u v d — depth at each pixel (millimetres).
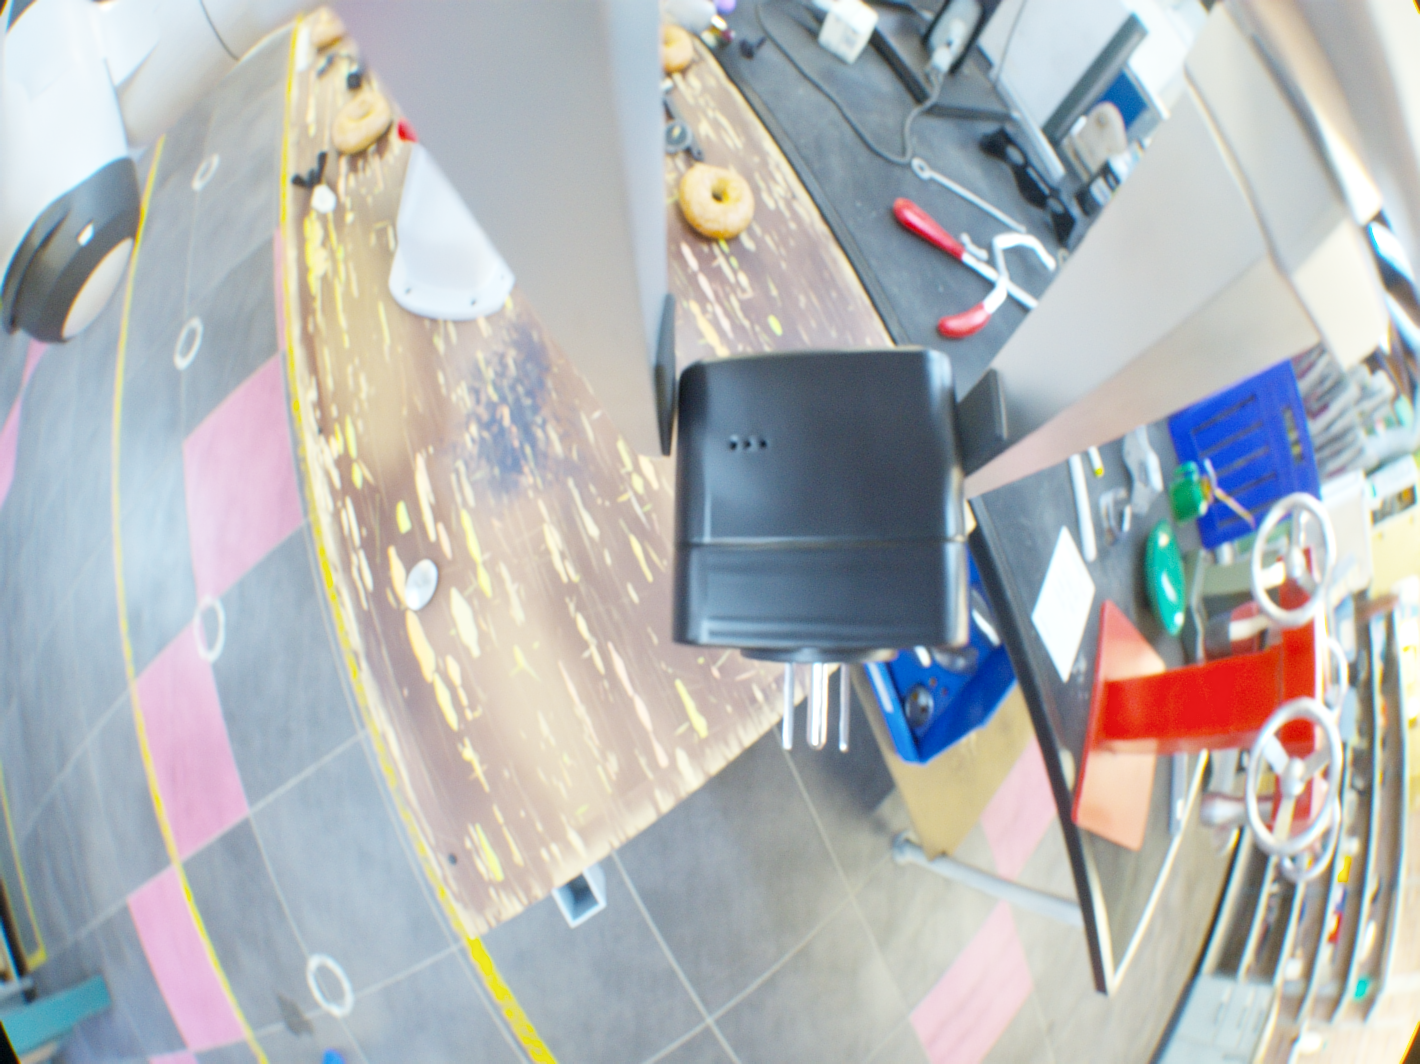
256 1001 617
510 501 397
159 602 771
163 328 895
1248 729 269
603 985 956
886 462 75
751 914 1083
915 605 71
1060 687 521
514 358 424
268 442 994
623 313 57
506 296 434
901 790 1062
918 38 785
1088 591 570
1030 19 742
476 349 416
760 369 83
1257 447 549
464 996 855
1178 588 609
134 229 98
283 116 1181
